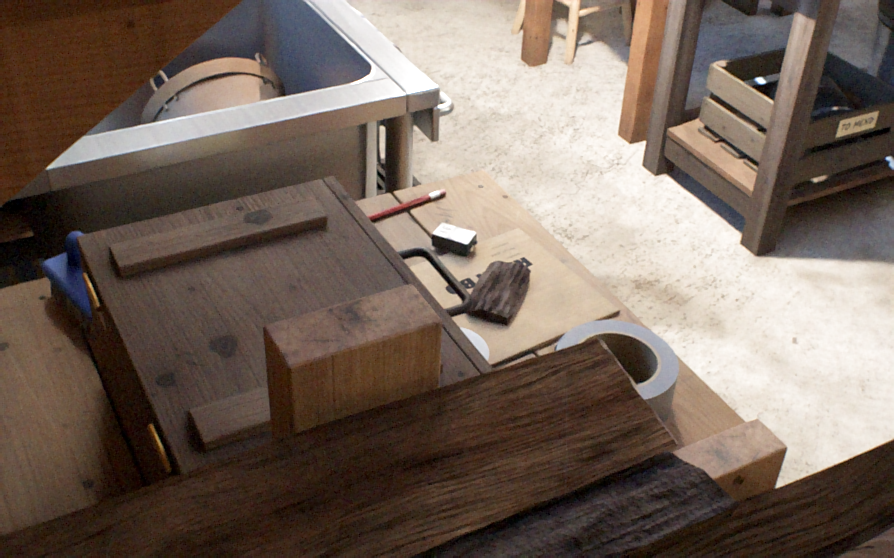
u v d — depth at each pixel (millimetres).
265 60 1662
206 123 1272
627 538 535
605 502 555
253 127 1274
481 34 3675
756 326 2461
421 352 588
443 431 569
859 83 2787
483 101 3282
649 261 2648
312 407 571
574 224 2764
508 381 597
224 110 1301
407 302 594
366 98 1339
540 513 550
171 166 1307
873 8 4032
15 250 1740
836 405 2259
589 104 3298
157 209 1331
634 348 1045
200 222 960
